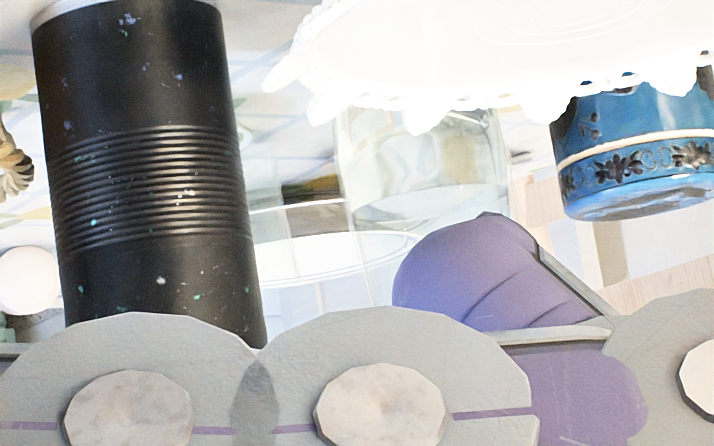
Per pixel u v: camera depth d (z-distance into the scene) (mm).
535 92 883
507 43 796
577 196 946
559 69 859
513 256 188
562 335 116
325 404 109
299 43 722
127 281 781
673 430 108
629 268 2964
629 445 107
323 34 735
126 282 781
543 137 1288
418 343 113
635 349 114
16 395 110
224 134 820
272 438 107
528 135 1273
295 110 1092
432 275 188
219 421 108
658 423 109
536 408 109
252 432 108
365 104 840
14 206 1236
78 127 800
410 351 113
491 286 184
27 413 109
